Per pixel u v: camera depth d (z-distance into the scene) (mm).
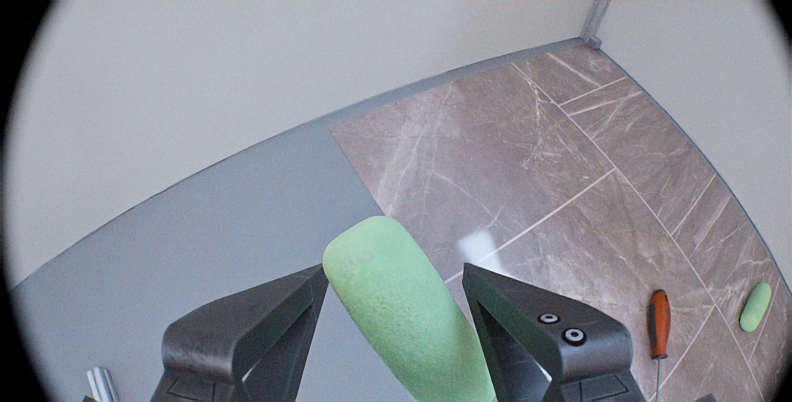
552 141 432
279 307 93
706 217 403
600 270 348
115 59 204
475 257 344
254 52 295
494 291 109
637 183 415
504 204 377
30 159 190
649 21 456
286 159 381
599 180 409
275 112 369
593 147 437
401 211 361
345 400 267
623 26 507
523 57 520
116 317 267
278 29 290
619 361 68
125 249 304
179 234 323
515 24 468
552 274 341
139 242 311
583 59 544
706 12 353
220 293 300
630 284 342
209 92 297
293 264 323
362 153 392
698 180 438
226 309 83
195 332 68
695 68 422
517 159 410
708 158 467
